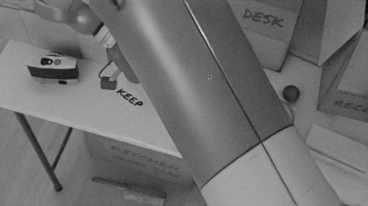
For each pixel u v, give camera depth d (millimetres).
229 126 364
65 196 1886
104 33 762
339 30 1084
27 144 1981
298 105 1272
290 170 372
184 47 359
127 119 1231
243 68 371
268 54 1265
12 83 1265
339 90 1167
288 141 378
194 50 359
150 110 1246
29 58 1208
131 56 381
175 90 367
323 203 380
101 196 1893
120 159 1895
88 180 1921
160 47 361
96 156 1951
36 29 1240
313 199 376
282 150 372
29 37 1283
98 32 767
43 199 1877
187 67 360
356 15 1029
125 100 1255
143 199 1895
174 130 385
